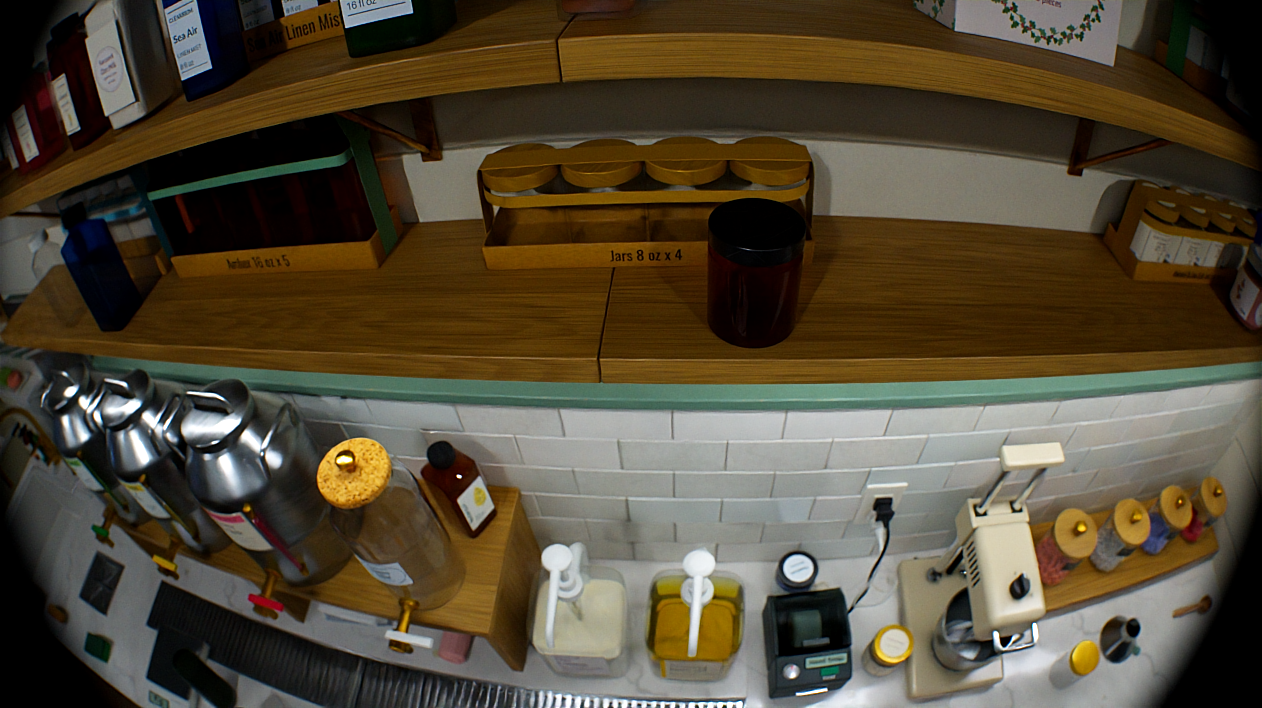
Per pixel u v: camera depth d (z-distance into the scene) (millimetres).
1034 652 801
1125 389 688
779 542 1008
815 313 495
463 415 839
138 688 764
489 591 805
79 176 380
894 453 823
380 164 613
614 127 572
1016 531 740
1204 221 430
